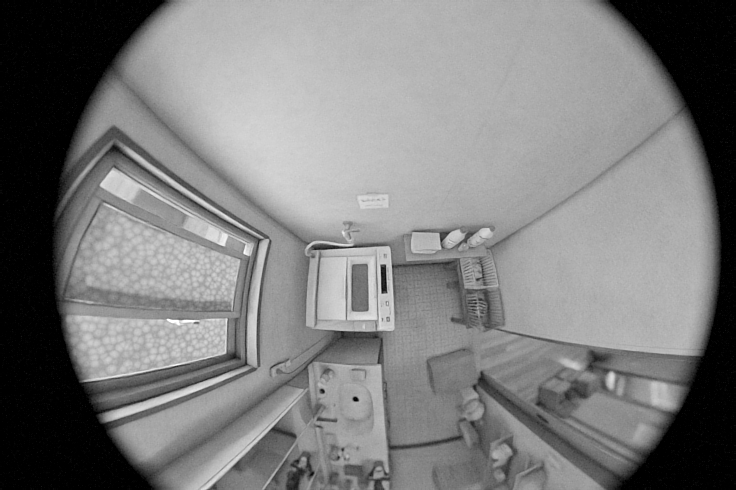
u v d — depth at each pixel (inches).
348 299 30.65
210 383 7.10
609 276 10.11
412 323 62.11
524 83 5.15
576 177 12.46
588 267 14.42
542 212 24.17
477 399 40.43
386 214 26.49
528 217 26.89
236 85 4.47
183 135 5.20
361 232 33.34
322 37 3.65
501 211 25.20
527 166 13.55
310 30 3.06
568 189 15.49
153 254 5.14
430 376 50.16
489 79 5.87
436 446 34.90
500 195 20.34
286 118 8.64
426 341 58.87
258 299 18.07
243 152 10.27
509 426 21.99
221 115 5.91
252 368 13.77
